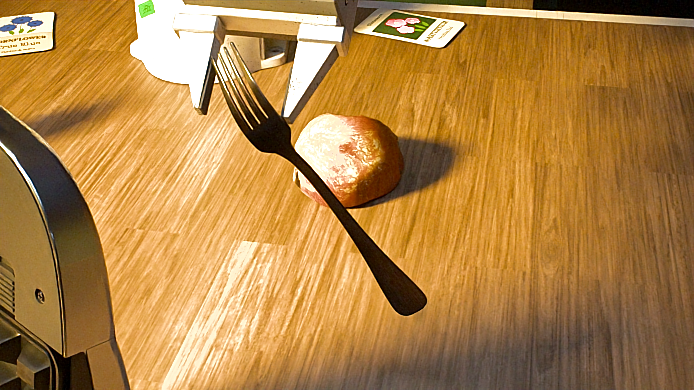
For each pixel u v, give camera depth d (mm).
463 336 632
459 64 985
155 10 943
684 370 600
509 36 1042
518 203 765
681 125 865
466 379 599
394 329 640
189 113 909
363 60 999
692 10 3280
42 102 936
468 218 749
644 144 838
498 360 612
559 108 899
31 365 313
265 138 515
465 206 763
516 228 735
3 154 285
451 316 650
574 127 867
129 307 667
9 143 286
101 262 293
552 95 921
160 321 653
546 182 790
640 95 917
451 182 794
